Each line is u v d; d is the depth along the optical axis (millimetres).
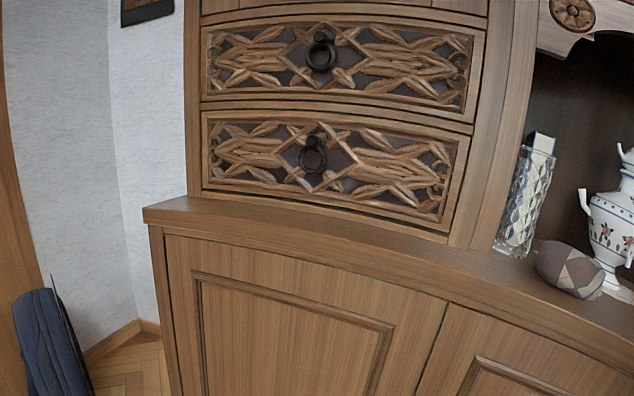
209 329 591
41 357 683
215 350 614
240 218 434
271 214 456
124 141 909
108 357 1262
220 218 445
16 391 952
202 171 512
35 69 582
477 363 385
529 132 450
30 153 714
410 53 278
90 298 1125
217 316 564
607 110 327
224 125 444
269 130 421
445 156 339
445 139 326
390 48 283
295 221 432
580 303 318
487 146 308
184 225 479
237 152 462
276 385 590
